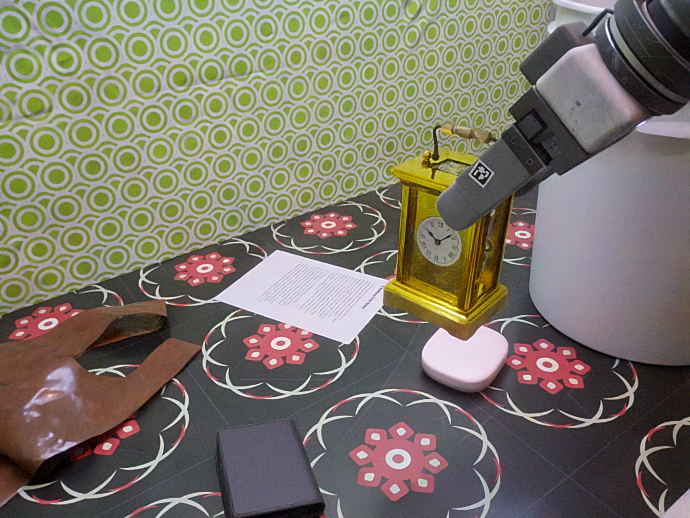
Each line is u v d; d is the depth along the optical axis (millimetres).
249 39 834
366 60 965
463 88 1122
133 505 528
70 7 688
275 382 660
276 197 971
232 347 715
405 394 638
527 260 866
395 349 703
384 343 713
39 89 704
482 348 654
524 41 1168
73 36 703
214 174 888
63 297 819
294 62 890
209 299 804
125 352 712
